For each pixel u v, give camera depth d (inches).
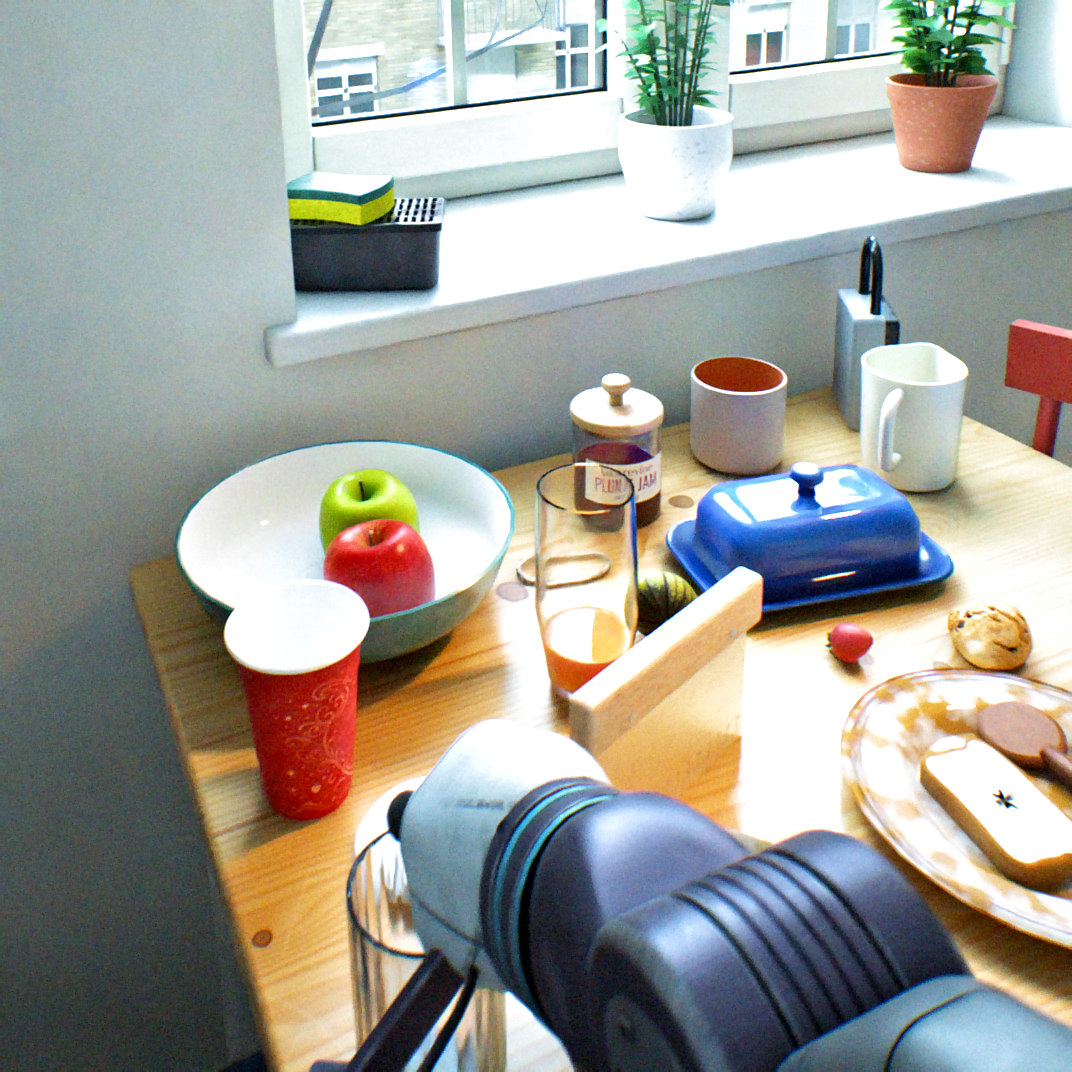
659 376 44.17
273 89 35.47
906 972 9.45
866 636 29.65
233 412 37.34
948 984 8.56
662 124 46.96
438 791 14.55
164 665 30.95
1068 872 23.64
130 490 36.52
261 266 36.61
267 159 35.89
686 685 25.45
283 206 36.45
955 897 23.55
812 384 47.49
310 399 38.36
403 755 27.46
